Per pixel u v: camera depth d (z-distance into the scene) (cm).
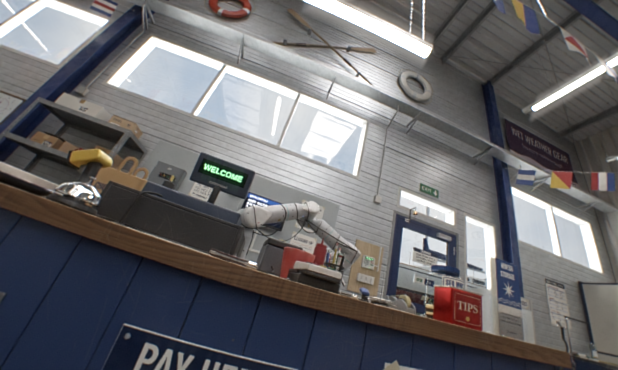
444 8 417.9
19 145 216.9
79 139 236.2
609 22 317.8
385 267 277.8
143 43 303.9
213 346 35.0
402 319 42.7
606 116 448.2
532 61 434.5
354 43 430.3
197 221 62.0
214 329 36.0
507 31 409.5
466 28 429.3
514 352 46.3
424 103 410.1
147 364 31.5
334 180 303.9
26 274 31.6
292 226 264.3
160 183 232.8
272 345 37.3
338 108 353.2
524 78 466.0
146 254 35.5
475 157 402.7
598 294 331.8
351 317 40.4
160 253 36.2
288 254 69.6
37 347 29.0
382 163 333.4
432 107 421.1
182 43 322.6
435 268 81.1
